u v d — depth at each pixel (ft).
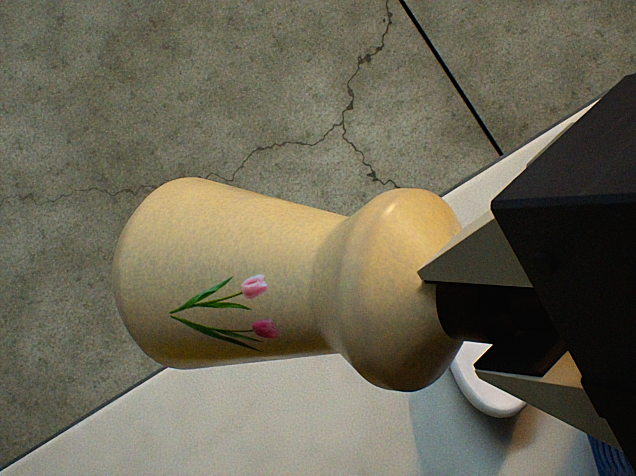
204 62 5.366
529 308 1.232
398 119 5.300
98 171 5.309
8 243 5.275
